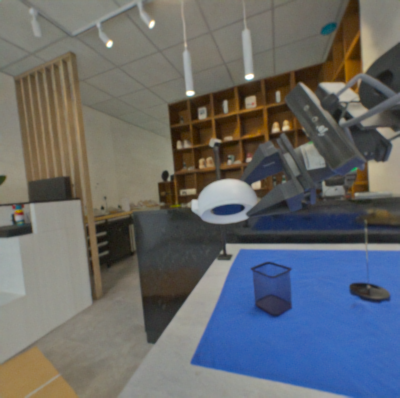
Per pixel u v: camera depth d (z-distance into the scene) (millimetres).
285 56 2613
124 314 1964
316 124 237
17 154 2519
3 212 2027
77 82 2232
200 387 330
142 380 352
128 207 3639
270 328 448
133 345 1547
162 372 364
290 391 311
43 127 2403
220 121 3043
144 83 2950
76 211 2094
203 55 2450
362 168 284
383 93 226
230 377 343
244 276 717
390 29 1043
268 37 2246
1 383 1196
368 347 375
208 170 3040
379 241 1000
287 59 2681
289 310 505
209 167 2970
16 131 2526
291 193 286
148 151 5111
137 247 1520
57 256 1884
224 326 468
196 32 2083
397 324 425
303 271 713
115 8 1739
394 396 289
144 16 1673
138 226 1505
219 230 1287
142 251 1509
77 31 1917
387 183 1177
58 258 1891
